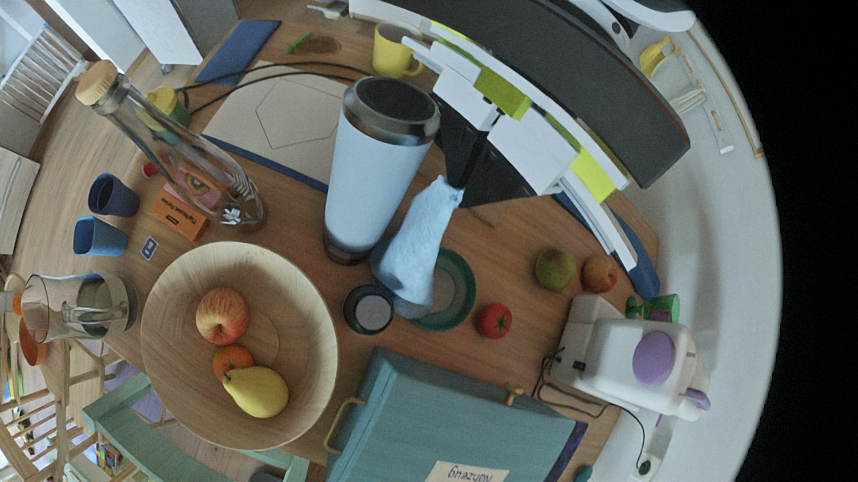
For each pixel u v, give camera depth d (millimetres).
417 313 374
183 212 399
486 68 94
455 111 134
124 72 1160
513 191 125
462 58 110
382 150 189
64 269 1166
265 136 419
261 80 421
